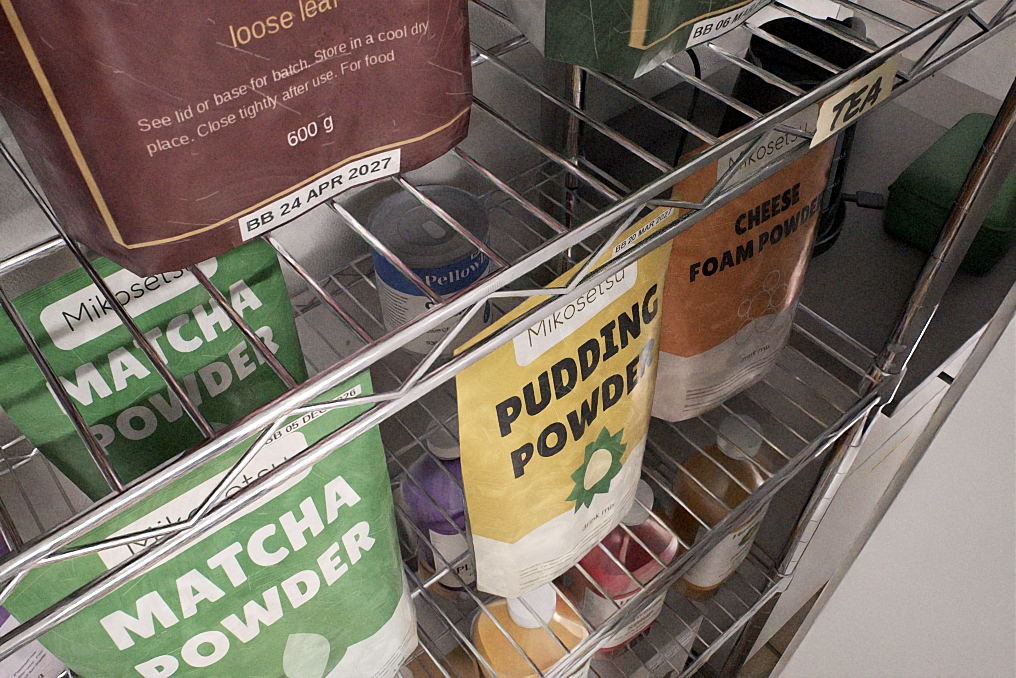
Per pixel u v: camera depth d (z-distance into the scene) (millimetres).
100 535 355
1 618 506
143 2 194
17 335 447
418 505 887
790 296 672
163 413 519
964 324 874
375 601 490
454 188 736
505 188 283
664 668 1231
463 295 249
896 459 1184
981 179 587
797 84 797
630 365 527
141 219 233
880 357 745
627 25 310
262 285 535
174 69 208
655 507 874
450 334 256
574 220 1035
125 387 496
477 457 477
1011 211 880
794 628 1578
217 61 216
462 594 1011
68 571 355
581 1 313
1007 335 291
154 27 199
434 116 271
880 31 2423
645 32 308
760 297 643
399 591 513
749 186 328
